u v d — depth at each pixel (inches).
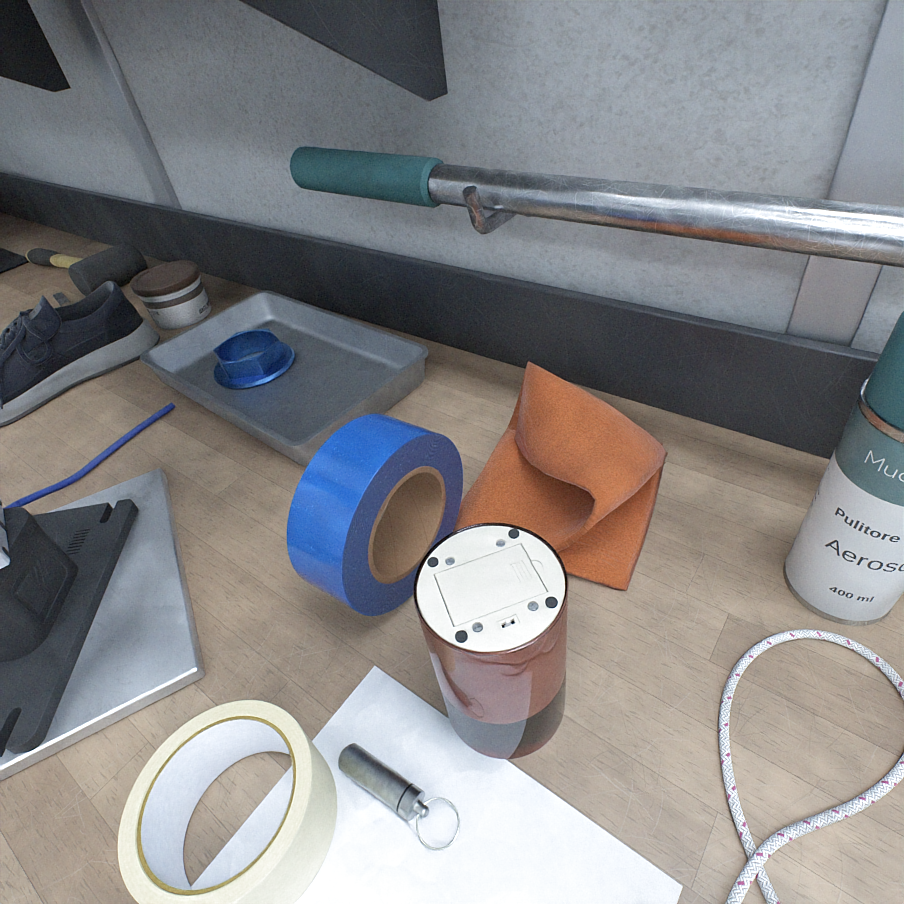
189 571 18.24
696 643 14.48
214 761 13.06
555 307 21.45
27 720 14.09
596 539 16.81
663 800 12.01
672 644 14.54
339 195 26.39
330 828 12.07
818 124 14.42
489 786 12.59
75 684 15.11
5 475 23.16
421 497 16.73
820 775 12.01
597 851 11.48
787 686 13.43
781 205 13.44
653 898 10.83
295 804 10.99
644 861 11.27
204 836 12.53
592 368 22.16
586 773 12.57
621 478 15.54
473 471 20.13
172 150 32.31
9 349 25.51
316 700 14.55
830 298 16.22
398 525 17.03
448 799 12.50
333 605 16.63
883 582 13.06
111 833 12.80
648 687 13.80
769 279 17.35
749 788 11.99
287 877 10.77
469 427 21.97
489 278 22.59
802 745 12.47
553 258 21.51
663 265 19.09
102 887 12.04
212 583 17.77
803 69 13.96
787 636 14.12
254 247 31.26
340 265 27.69
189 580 17.97
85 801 13.38
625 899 10.87
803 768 12.14
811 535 13.90
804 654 13.95
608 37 16.04
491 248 22.97
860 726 12.61
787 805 11.68
